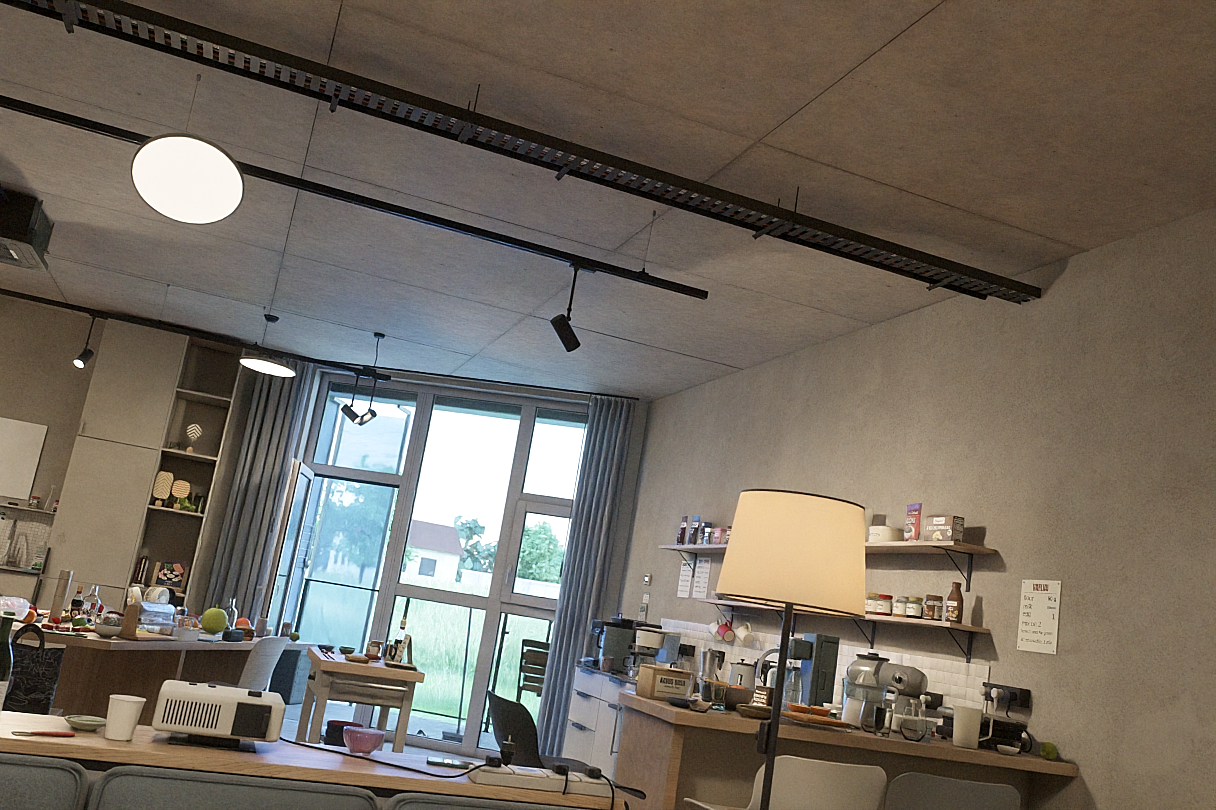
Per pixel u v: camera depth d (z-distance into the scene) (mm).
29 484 8561
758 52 3252
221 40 3461
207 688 2618
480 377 8752
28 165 5364
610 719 6457
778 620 5986
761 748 2634
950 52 3093
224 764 2419
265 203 5351
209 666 6942
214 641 6018
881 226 4402
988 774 3943
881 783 3083
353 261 6092
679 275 5424
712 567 6916
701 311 5973
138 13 3382
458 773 2724
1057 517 4161
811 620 5664
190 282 7178
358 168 4693
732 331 6266
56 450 8677
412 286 6410
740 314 5912
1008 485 4460
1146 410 3866
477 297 6416
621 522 8493
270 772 2450
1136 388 3931
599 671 6812
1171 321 3847
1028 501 4329
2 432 8541
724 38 3206
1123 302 4081
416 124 4015
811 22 3053
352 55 3684
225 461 9116
